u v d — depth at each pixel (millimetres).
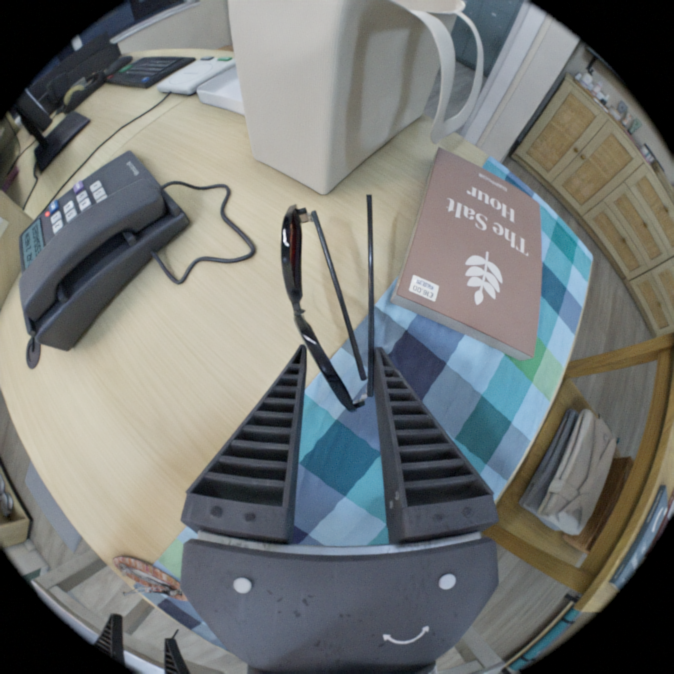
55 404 213
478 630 717
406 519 86
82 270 198
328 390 234
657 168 442
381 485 218
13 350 219
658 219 631
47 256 158
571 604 593
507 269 243
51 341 188
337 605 58
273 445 113
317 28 101
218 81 305
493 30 1045
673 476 171
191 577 61
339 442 225
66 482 194
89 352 229
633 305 1178
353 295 254
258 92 180
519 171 1302
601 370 593
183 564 66
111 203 189
